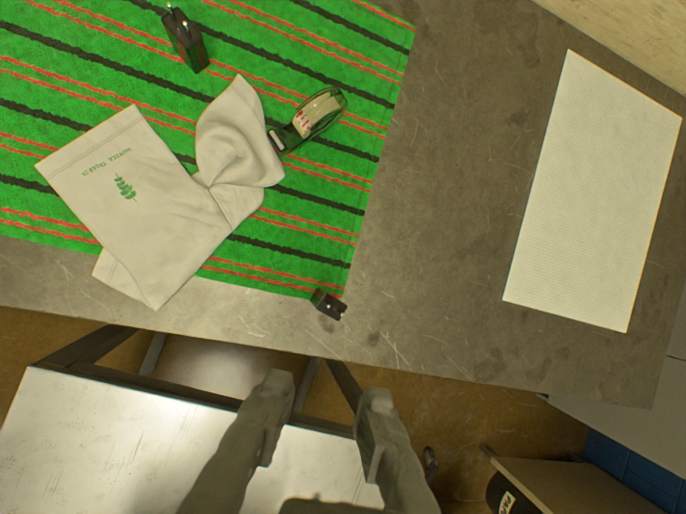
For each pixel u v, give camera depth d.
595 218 0.523
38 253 0.319
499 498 1.490
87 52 0.314
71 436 0.371
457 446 1.508
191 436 0.409
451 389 1.473
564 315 0.520
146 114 0.332
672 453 1.075
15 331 0.999
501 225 0.473
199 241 0.335
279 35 0.363
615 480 1.507
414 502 0.114
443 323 0.458
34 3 0.300
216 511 0.096
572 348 0.531
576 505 1.217
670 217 0.574
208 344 1.162
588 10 0.472
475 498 1.562
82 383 0.370
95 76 0.318
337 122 0.389
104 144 0.322
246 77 0.356
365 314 0.423
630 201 0.542
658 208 0.563
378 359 0.433
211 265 0.361
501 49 0.450
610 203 0.530
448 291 0.456
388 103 0.405
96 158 0.321
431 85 0.424
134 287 0.343
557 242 0.505
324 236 0.395
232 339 0.378
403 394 1.405
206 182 0.341
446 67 0.428
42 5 0.302
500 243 0.475
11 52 0.298
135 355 1.099
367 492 0.486
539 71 0.471
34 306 0.322
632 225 0.548
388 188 0.418
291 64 0.369
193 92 0.343
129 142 0.328
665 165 0.560
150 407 0.393
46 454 0.366
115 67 0.322
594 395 0.554
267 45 0.360
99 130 0.320
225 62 0.349
